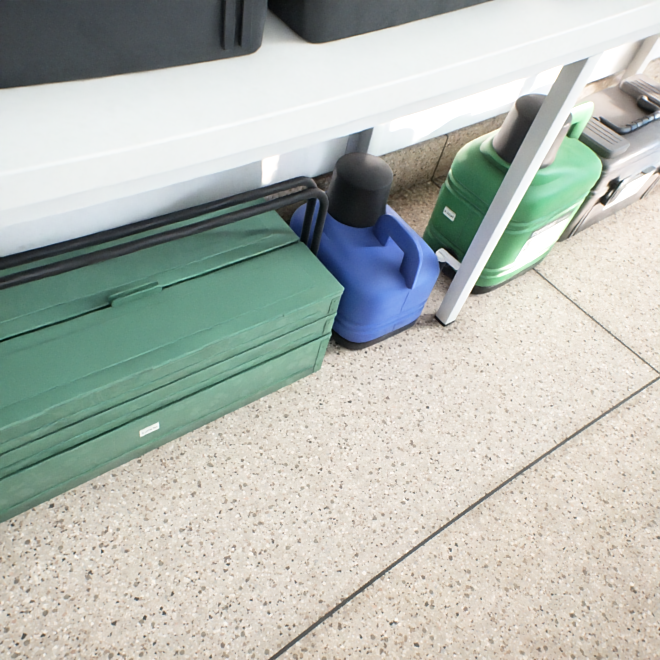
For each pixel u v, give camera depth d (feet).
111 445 2.499
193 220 2.759
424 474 2.888
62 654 2.239
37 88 1.374
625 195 4.179
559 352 3.508
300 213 3.162
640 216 4.406
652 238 4.276
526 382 3.335
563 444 3.132
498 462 3.000
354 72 1.658
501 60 1.887
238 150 1.498
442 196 3.501
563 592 2.677
